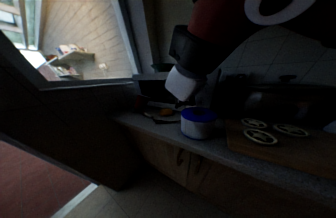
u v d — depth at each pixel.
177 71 0.166
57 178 0.807
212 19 0.084
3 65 0.222
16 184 0.773
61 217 0.574
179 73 0.164
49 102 0.298
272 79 0.476
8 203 0.653
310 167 0.156
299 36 0.368
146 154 0.619
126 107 0.557
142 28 0.563
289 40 0.384
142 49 0.646
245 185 0.262
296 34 0.368
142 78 0.437
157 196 0.658
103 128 0.475
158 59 0.713
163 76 0.370
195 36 0.106
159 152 0.466
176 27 0.122
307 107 0.277
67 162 0.380
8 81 0.232
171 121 0.352
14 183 0.781
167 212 0.579
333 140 0.213
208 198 0.509
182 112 0.255
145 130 0.318
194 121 0.210
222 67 0.554
